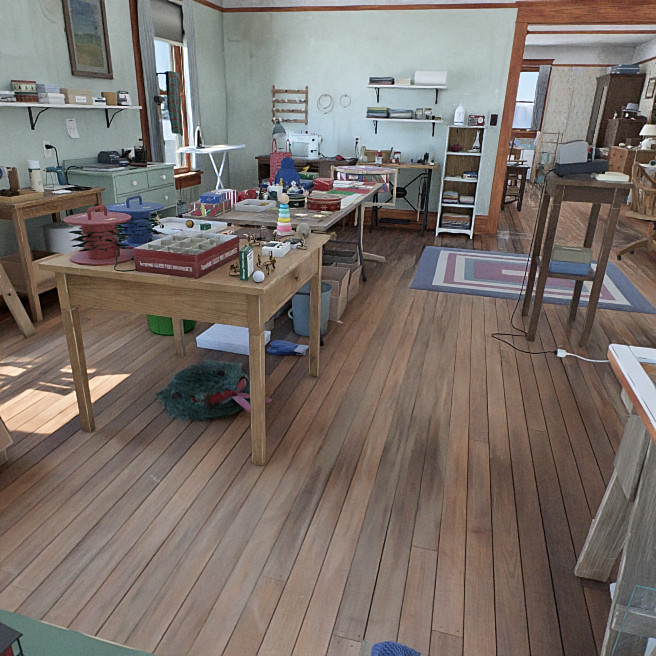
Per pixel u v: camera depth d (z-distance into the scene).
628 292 4.125
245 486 1.883
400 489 1.892
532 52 10.906
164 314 1.867
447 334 3.244
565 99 11.056
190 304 1.824
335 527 1.719
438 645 1.339
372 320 3.428
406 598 1.466
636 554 1.185
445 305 3.739
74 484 1.868
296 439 2.162
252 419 1.925
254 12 5.852
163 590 1.468
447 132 5.479
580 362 2.923
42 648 0.572
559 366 2.869
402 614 1.419
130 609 1.410
